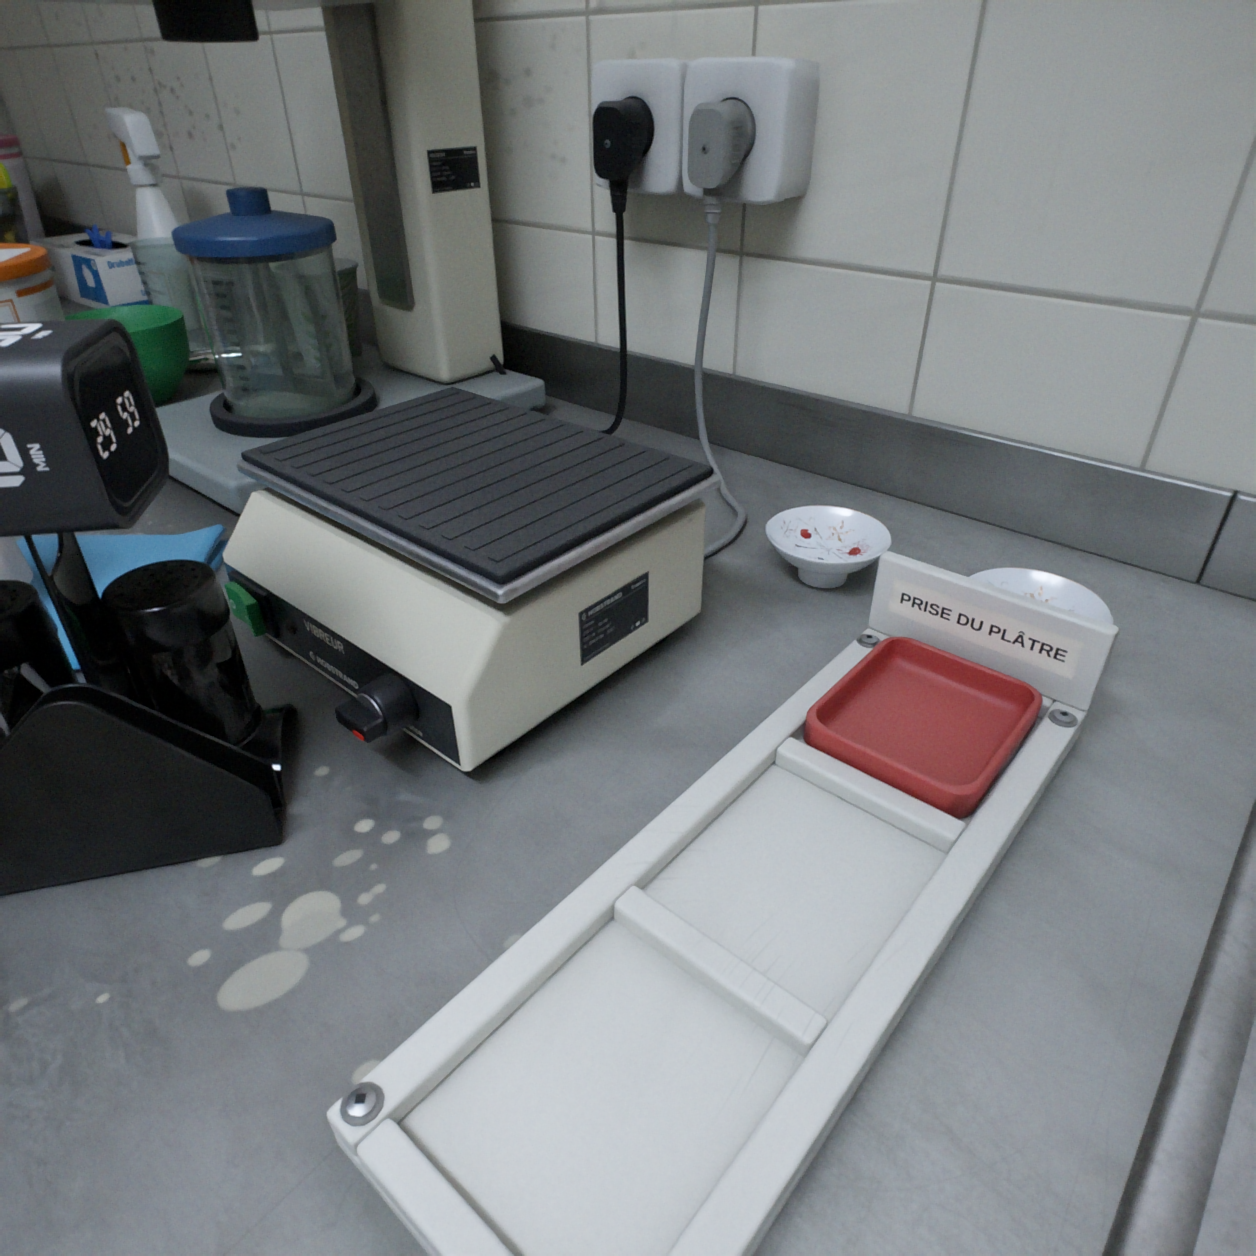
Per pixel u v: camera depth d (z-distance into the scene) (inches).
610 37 24.50
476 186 27.07
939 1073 10.43
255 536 17.28
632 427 29.42
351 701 14.34
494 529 14.35
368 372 30.57
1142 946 11.92
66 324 10.86
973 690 15.92
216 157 40.95
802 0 20.69
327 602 15.67
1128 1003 11.19
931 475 23.42
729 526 22.98
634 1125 9.65
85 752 12.41
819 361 24.49
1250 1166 9.44
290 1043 10.83
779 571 20.90
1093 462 20.55
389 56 24.15
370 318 37.74
